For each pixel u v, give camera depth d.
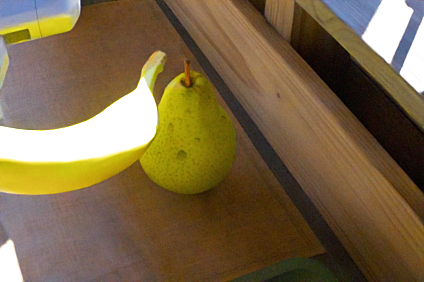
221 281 0.449
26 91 0.607
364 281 0.455
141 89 0.404
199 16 0.659
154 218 0.492
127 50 0.669
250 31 0.552
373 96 0.555
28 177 0.344
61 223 0.482
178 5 0.713
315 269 0.392
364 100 0.569
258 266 0.461
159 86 0.623
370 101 0.561
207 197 0.512
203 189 0.489
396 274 0.417
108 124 0.367
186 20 0.699
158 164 0.477
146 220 0.489
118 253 0.464
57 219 0.485
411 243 0.393
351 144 0.438
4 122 0.571
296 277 0.395
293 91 0.502
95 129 0.363
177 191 0.489
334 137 0.458
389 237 0.416
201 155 0.470
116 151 0.364
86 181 0.360
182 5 0.701
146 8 0.742
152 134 0.384
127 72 0.639
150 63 0.423
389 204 0.409
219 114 0.480
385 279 0.431
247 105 0.594
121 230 0.481
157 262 0.459
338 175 0.464
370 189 0.427
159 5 0.751
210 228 0.487
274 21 0.545
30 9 0.367
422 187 0.514
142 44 0.681
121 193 0.510
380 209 0.420
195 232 0.484
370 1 0.330
